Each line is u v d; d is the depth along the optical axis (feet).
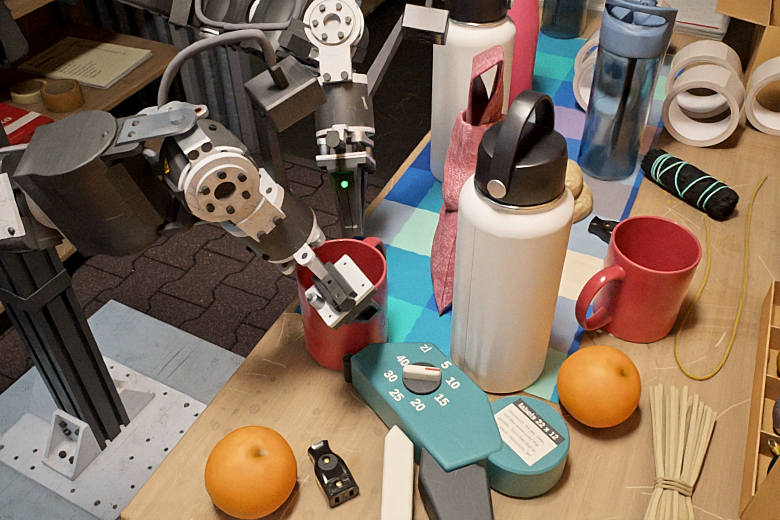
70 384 3.218
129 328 4.213
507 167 1.678
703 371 2.254
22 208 1.701
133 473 3.473
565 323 2.401
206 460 2.034
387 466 1.894
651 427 2.103
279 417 2.139
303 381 2.237
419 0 11.402
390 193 2.940
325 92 2.219
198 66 7.867
